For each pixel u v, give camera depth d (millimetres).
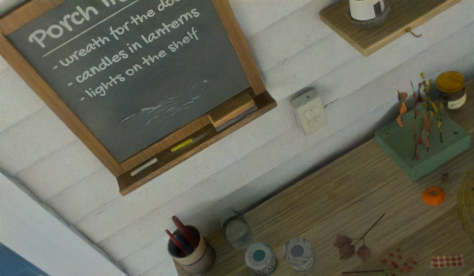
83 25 871
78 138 1008
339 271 1160
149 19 911
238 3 991
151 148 1099
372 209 1234
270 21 1035
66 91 939
